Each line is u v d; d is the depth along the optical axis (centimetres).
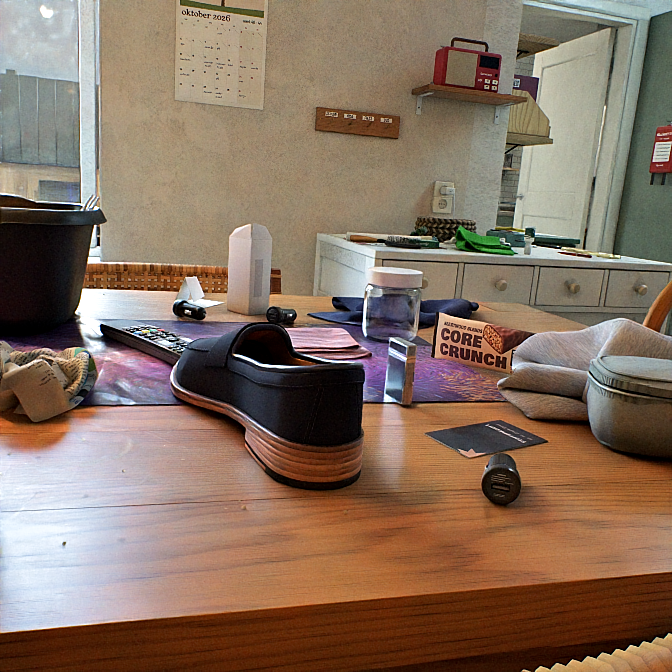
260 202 232.7
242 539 37.8
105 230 219.9
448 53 227.8
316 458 44.1
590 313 206.4
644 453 54.5
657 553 39.7
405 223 250.5
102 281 128.8
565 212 453.8
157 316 98.5
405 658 34.4
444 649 34.9
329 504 42.8
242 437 53.2
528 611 35.8
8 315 78.2
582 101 438.9
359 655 33.7
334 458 44.4
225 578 33.9
